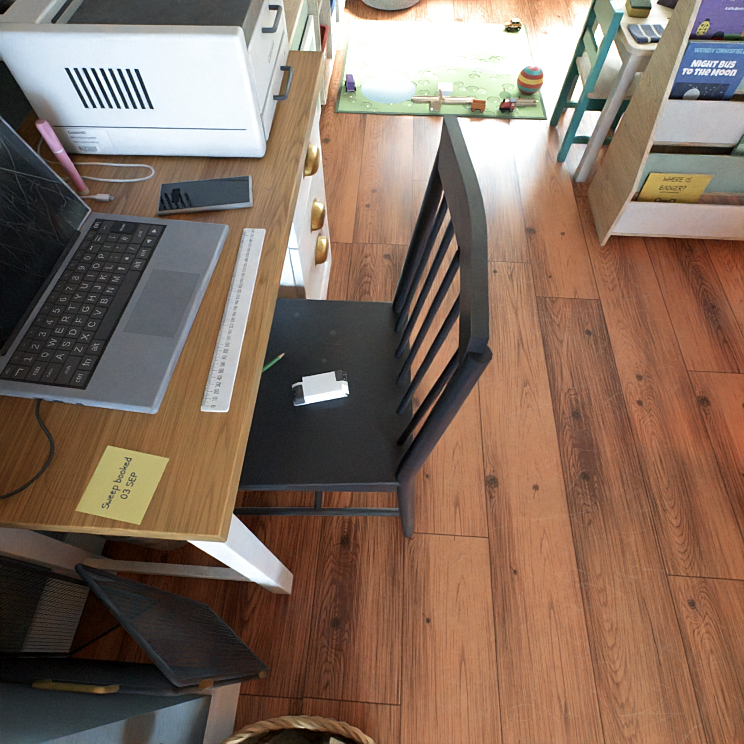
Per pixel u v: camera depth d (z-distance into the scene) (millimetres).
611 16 1539
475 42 2477
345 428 870
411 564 1174
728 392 1415
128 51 676
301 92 930
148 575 1165
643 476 1285
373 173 1945
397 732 1004
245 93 720
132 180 791
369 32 2538
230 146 798
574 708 1023
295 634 1098
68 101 742
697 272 1659
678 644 1083
